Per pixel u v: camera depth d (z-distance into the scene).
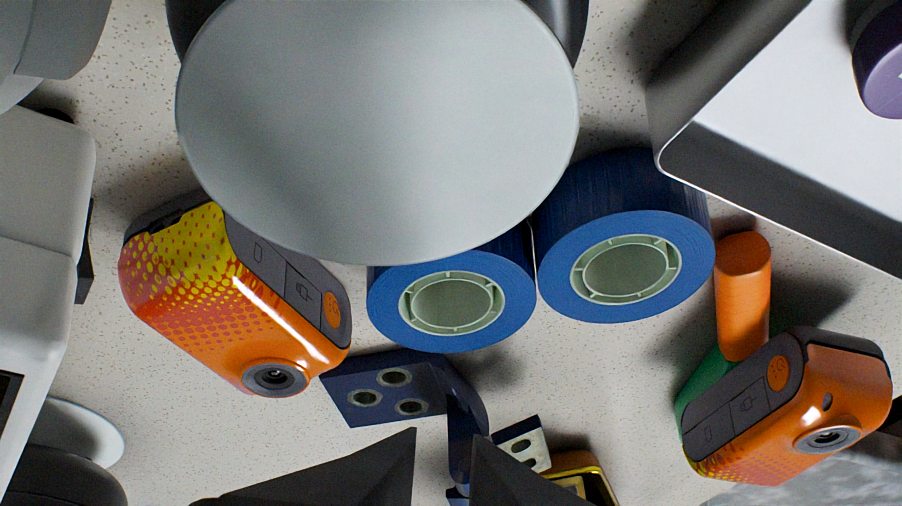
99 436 0.413
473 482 0.209
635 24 0.248
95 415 0.403
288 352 0.311
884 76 0.238
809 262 0.337
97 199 0.294
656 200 0.277
